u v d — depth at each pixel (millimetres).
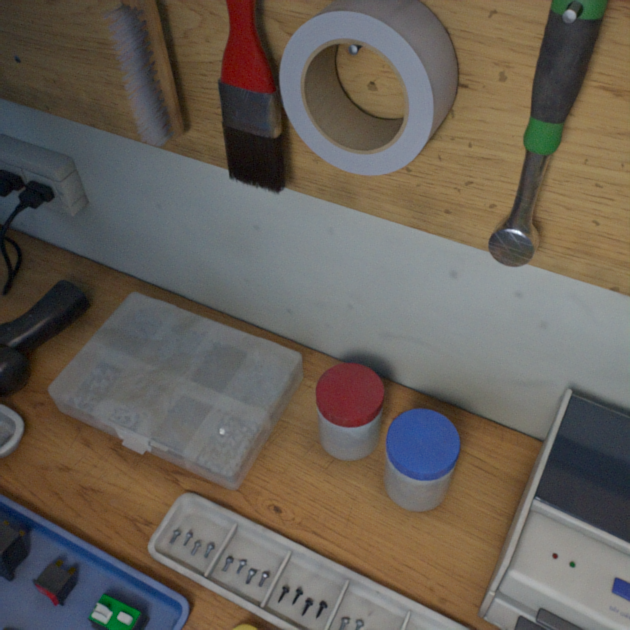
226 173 692
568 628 526
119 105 652
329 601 630
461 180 517
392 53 411
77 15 594
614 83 412
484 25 426
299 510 694
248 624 621
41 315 823
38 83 690
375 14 405
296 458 734
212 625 621
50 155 811
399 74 418
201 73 571
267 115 510
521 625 557
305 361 822
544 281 587
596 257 507
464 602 628
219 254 800
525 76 436
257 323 867
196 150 643
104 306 894
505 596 571
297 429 758
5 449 725
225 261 804
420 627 613
